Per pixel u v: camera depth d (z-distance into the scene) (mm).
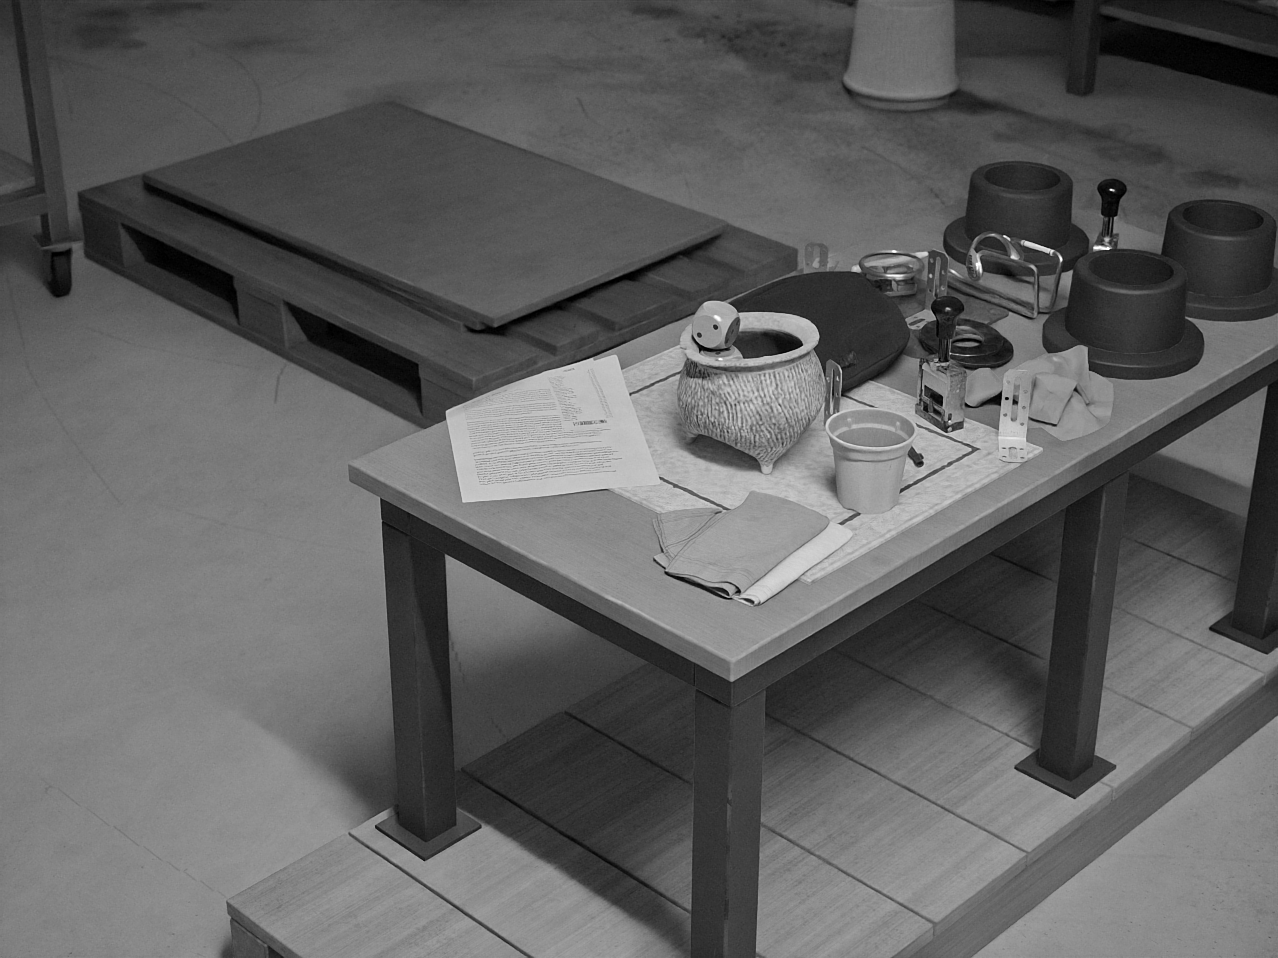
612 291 3924
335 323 3847
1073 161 4927
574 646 3161
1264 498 2888
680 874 2537
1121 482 2515
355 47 5664
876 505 2257
